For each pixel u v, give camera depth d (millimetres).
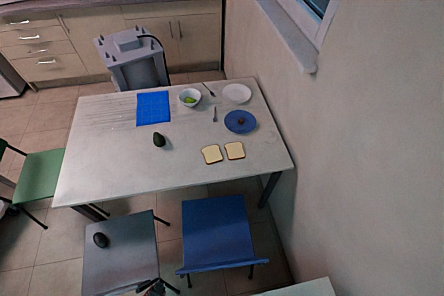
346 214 836
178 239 1645
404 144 559
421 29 473
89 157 1175
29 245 1593
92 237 1215
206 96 1467
